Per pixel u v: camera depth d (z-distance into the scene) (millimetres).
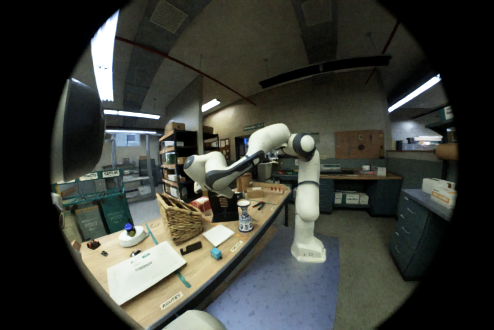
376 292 455
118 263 269
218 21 997
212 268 385
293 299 305
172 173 2553
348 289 610
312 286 346
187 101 2495
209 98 3365
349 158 2237
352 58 1056
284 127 467
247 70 2232
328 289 311
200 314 93
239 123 3832
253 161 426
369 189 1823
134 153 4442
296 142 431
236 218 825
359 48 1215
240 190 1461
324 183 2043
